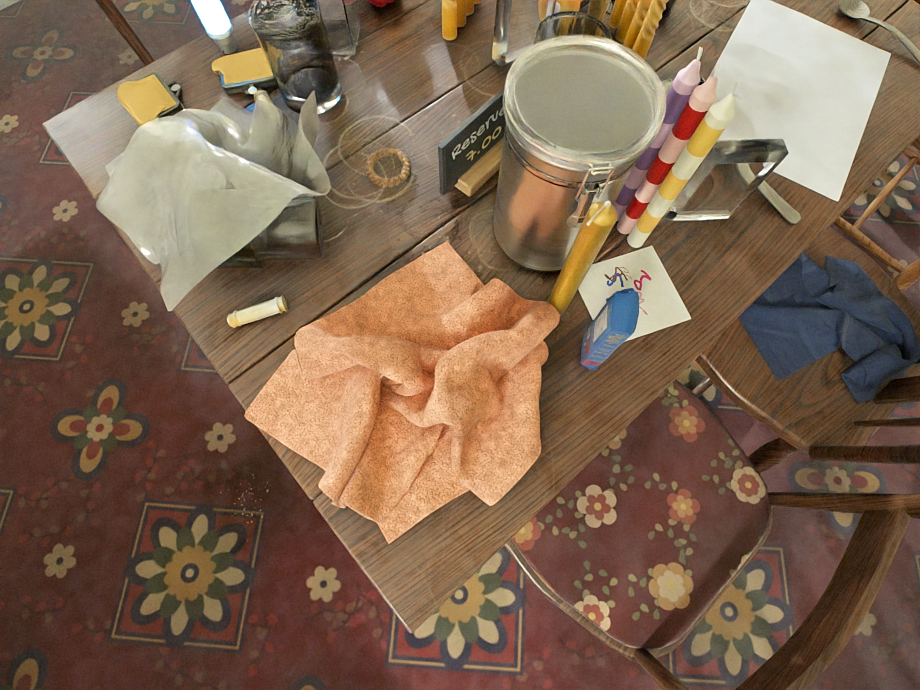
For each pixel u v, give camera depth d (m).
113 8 0.831
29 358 1.235
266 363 0.480
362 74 0.608
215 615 1.051
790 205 0.555
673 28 0.647
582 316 0.503
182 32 1.627
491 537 0.431
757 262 0.529
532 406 0.435
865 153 0.584
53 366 1.229
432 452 0.450
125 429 1.181
